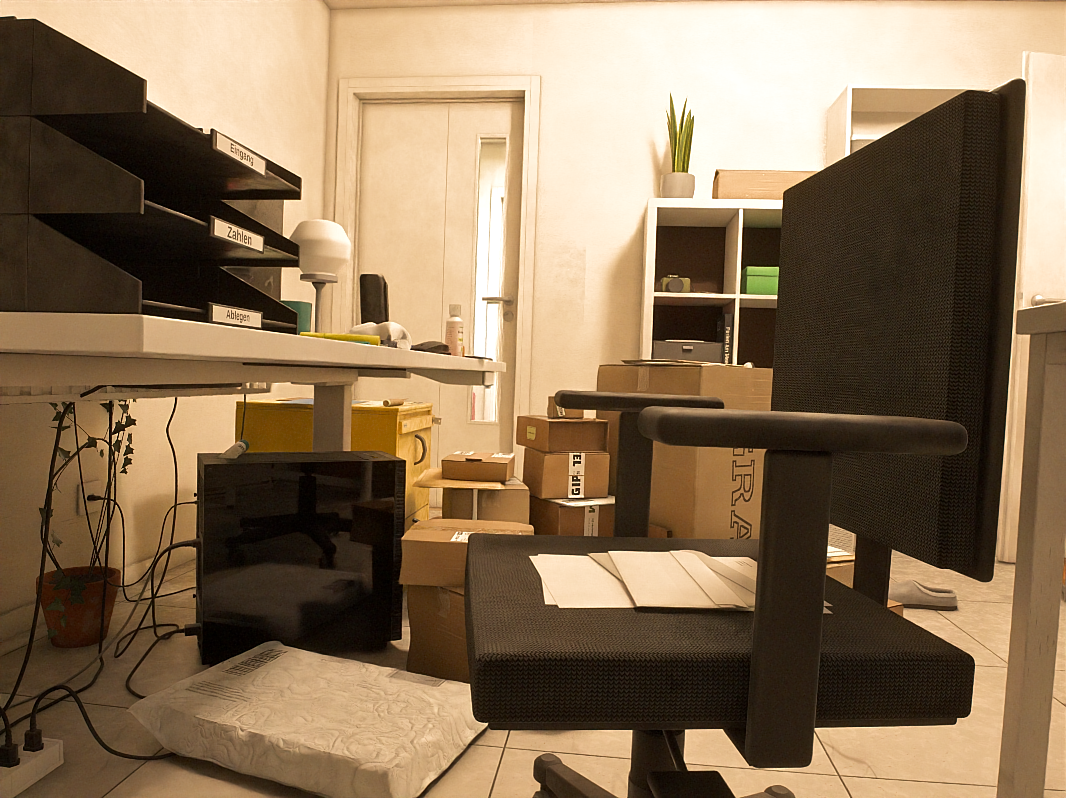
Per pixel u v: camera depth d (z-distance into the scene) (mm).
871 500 802
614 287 3502
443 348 1595
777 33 3376
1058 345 724
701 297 3085
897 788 1257
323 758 1179
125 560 2245
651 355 3245
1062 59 2858
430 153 3691
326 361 782
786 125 3386
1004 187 665
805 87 3370
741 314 3431
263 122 3002
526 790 1224
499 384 3686
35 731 1200
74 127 543
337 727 1264
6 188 500
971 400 676
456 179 3680
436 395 3729
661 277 3467
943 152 703
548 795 1128
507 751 1351
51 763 1207
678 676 625
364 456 1866
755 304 3278
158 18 2284
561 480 2198
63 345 480
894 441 559
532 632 668
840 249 893
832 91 3357
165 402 2423
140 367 1090
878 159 815
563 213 3518
